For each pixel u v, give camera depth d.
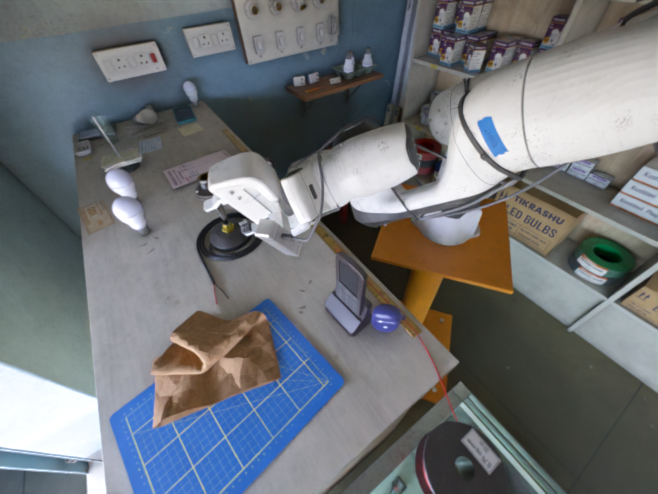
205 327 0.501
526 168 0.301
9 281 0.778
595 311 1.248
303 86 1.452
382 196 0.470
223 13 1.148
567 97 0.231
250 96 1.405
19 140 1.033
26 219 1.005
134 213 0.635
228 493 0.364
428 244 0.749
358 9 1.451
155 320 0.539
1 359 0.636
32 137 1.048
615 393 1.210
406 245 0.749
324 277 0.591
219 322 0.524
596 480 1.025
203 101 1.299
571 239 1.411
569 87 0.229
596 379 1.249
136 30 1.034
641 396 1.198
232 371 0.458
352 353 0.482
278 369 0.463
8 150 1.032
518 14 1.191
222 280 0.596
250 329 0.514
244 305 0.553
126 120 1.178
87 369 0.901
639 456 1.066
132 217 0.636
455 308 1.509
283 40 1.289
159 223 0.726
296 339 0.500
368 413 0.421
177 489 0.369
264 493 0.365
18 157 1.059
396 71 1.759
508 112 0.264
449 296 1.560
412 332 0.501
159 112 1.205
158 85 1.169
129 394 0.452
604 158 1.168
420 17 1.320
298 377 0.457
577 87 0.226
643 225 1.027
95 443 1.008
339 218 1.974
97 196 0.816
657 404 1.176
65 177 1.176
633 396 1.199
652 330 1.101
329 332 0.509
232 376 0.453
